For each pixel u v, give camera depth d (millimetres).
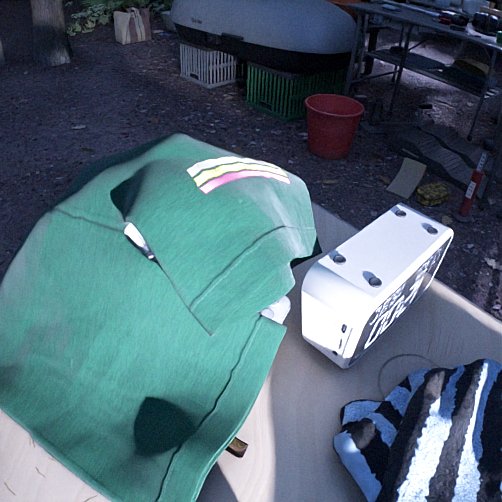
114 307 260
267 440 262
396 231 313
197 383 258
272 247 228
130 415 254
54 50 3121
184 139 240
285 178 283
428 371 264
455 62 2365
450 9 1984
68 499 221
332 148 1945
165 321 261
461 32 1496
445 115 2580
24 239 282
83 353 264
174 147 233
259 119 2323
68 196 261
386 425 242
